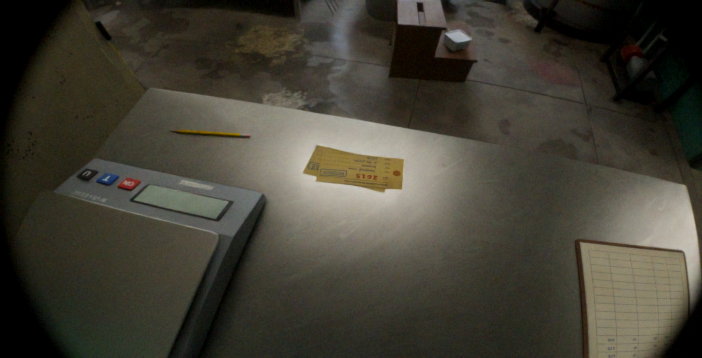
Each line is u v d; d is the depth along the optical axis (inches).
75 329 11.85
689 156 64.59
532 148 64.42
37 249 13.56
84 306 12.43
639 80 65.51
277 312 15.83
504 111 69.49
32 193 25.17
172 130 21.58
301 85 71.31
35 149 24.58
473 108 69.53
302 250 17.56
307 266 17.11
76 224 14.40
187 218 16.01
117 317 12.34
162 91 23.55
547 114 69.72
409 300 16.38
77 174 17.56
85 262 13.47
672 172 63.01
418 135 22.04
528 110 70.04
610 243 18.22
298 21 84.56
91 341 11.68
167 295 12.99
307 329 15.47
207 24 83.43
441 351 15.10
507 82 74.60
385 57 77.40
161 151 20.64
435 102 70.01
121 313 12.44
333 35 81.48
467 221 18.81
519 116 68.93
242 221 16.28
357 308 16.09
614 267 17.37
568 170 21.00
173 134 21.40
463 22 87.40
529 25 88.95
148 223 14.65
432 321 15.86
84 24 25.80
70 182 16.98
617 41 74.28
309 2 90.07
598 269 17.30
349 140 21.61
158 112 22.42
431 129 65.95
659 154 65.48
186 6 88.71
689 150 64.82
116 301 12.68
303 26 83.33
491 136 65.59
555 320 15.93
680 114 69.16
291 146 21.18
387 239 18.06
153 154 20.50
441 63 68.54
